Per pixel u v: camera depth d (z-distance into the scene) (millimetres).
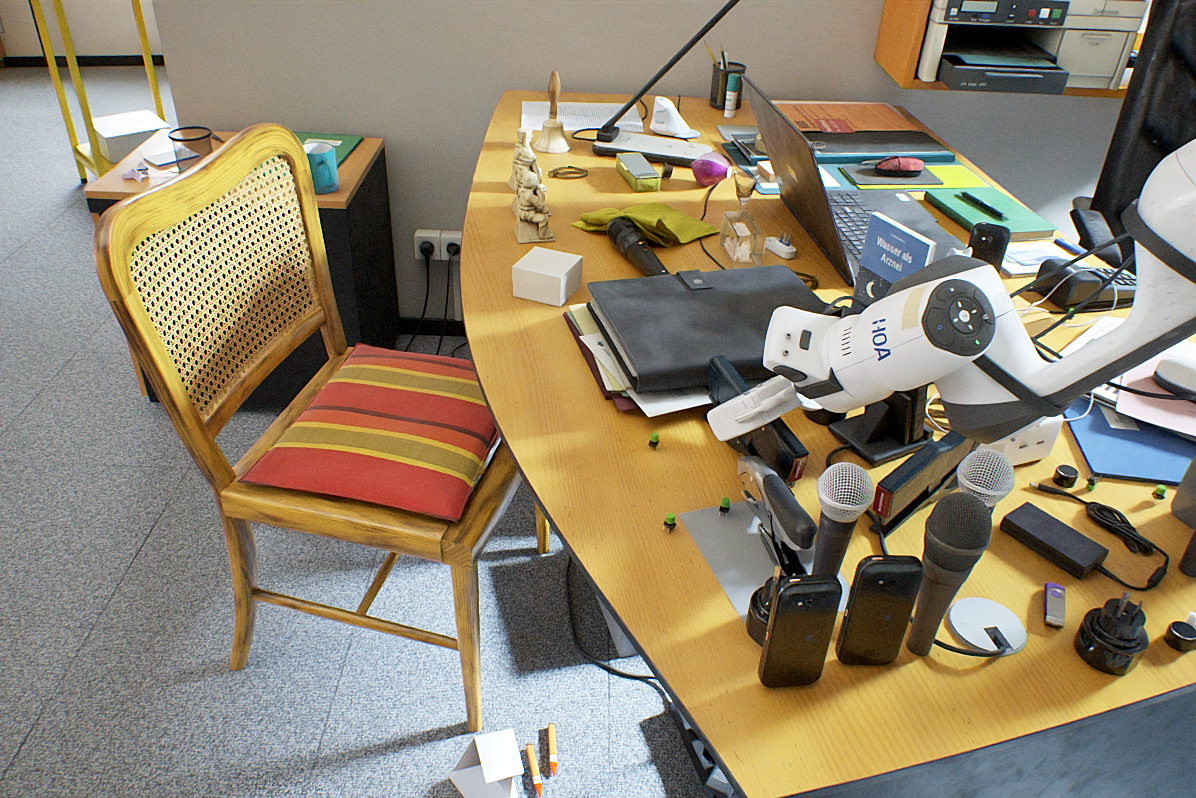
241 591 1598
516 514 2122
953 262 875
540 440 1122
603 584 926
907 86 2101
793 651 799
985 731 799
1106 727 1102
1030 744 1059
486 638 1815
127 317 1265
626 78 2363
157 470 2203
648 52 2327
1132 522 1038
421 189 2534
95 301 2869
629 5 2266
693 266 1541
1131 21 1985
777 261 1569
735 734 786
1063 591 931
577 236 1623
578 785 1559
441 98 2397
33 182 3639
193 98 2404
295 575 1936
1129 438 1163
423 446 1504
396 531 1406
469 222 1655
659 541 982
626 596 914
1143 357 780
